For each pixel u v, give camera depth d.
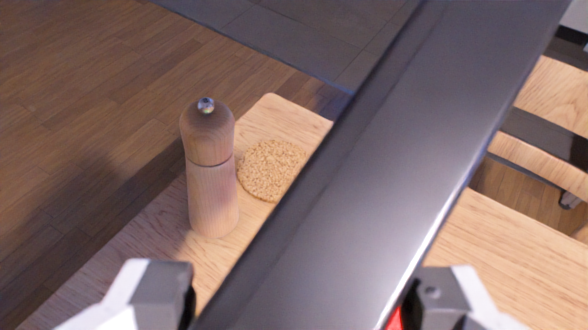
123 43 1.887
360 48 2.026
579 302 0.475
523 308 0.465
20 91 1.643
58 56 1.793
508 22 0.110
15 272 1.196
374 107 0.101
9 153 1.453
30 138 1.502
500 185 1.559
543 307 0.467
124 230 0.481
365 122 0.100
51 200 1.352
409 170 0.097
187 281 0.099
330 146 0.098
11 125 1.532
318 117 0.625
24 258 1.224
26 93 1.640
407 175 0.097
